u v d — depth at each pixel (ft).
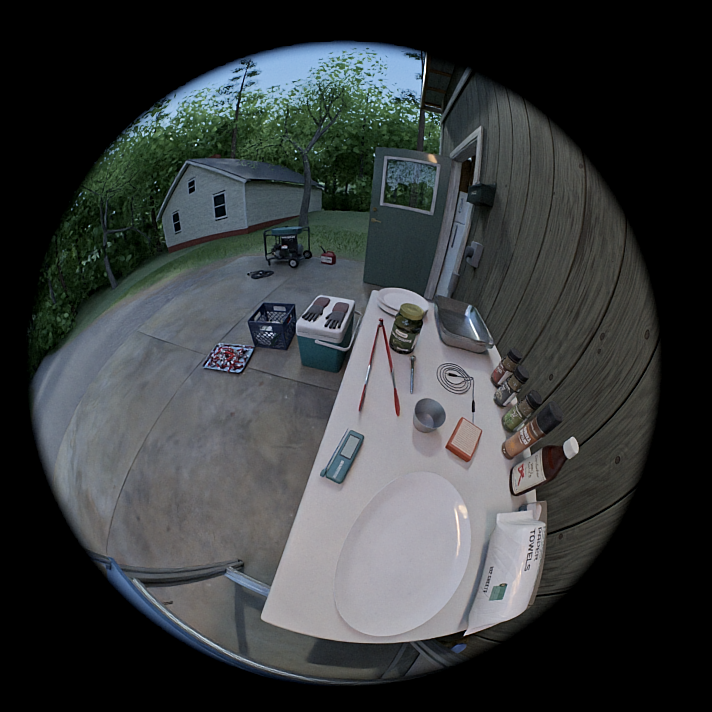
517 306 1.949
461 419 1.378
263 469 3.195
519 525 0.540
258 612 1.104
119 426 2.915
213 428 3.631
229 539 2.104
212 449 3.291
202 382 4.479
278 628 0.893
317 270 10.345
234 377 4.700
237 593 1.318
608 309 0.426
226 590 1.293
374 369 1.822
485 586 0.374
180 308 7.395
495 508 0.886
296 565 0.701
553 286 1.182
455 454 1.228
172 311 7.233
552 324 1.250
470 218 3.340
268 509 2.670
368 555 0.759
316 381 4.799
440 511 0.924
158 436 3.158
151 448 2.890
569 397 0.919
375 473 1.161
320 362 4.879
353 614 0.437
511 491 0.932
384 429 1.397
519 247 1.745
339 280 9.350
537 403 1.032
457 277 4.340
